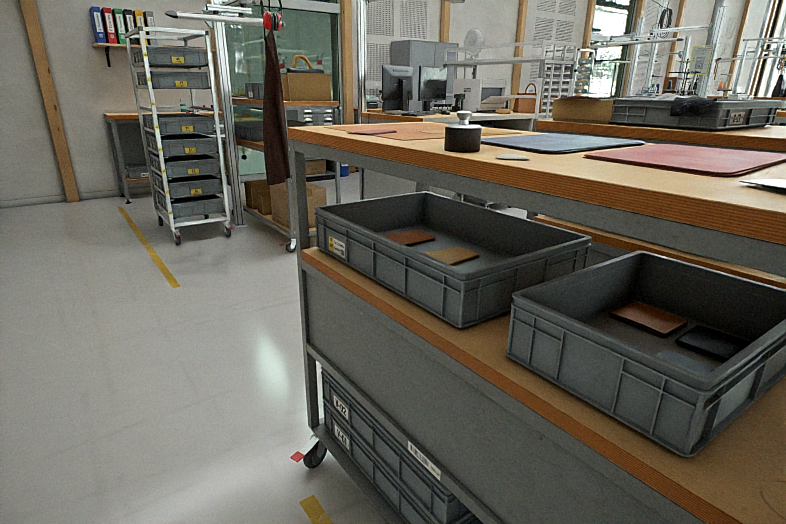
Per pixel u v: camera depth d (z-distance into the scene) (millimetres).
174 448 1654
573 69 4957
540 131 1604
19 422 1774
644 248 1392
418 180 837
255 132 3868
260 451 1645
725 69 12954
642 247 1396
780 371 755
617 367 640
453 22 7336
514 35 8143
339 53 6432
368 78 6773
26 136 4759
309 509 1421
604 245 1495
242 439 1700
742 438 626
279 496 1465
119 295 2849
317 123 6052
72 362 2159
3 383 2003
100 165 5197
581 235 1076
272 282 3059
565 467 704
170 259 3444
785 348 735
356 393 1219
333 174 6422
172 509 1417
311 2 5996
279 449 1655
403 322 969
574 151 794
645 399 616
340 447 1471
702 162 664
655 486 578
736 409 664
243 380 2040
